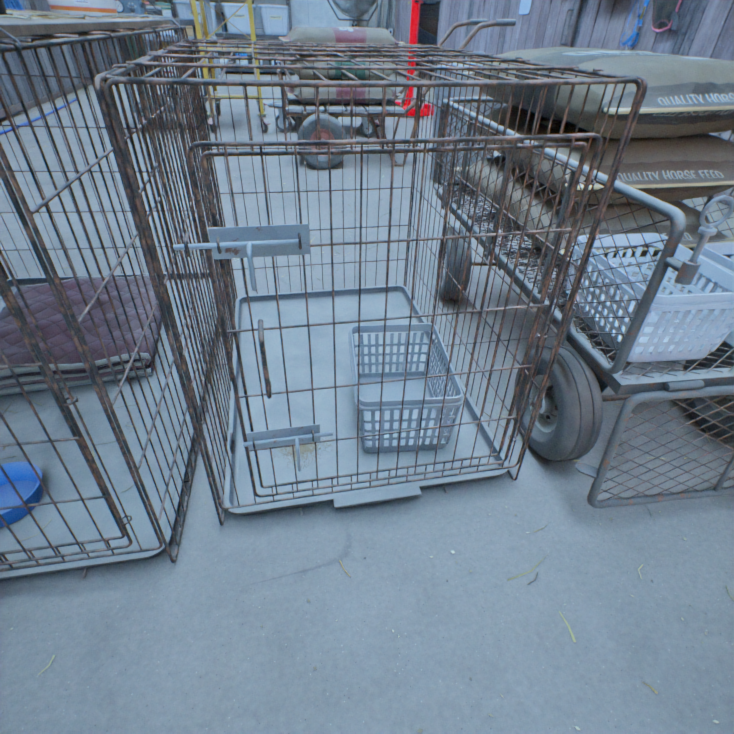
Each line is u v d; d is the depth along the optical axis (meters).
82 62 6.073
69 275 1.799
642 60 0.922
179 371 0.684
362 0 7.195
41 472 1.010
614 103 0.863
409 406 0.967
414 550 0.891
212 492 0.848
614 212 1.067
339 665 0.733
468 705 0.696
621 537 0.927
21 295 0.519
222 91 6.240
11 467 0.970
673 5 2.825
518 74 0.638
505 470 1.002
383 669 0.730
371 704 0.694
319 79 3.095
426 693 0.706
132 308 1.427
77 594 0.817
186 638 0.762
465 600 0.818
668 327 0.752
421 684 0.715
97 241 2.073
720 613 0.816
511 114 1.328
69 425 0.630
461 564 0.871
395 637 0.767
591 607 0.815
